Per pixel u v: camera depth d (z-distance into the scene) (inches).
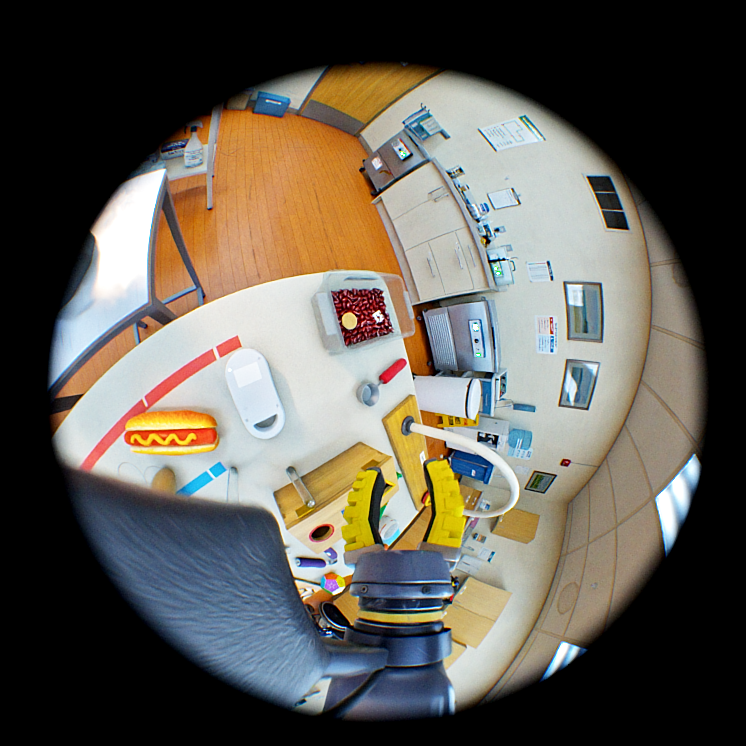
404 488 19.21
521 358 56.38
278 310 7.97
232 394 6.12
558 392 46.67
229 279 20.46
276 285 7.49
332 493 8.26
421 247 44.20
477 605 24.50
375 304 11.63
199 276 14.96
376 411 14.39
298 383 9.54
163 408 3.55
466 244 33.96
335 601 40.08
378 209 43.51
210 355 5.56
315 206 27.64
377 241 46.87
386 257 51.02
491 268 36.67
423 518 82.98
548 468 59.53
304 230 28.73
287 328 8.58
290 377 9.14
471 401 44.14
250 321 6.92
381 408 14.77
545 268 29.40
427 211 33.15
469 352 56.06
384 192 34.60
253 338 7.24
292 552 8.78
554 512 51.13
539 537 44.51
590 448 35.04
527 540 45.55
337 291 9.71
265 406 7.44
